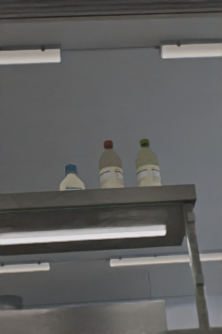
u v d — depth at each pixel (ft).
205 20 13.053
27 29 12.877
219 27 13.257
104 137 16.315
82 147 16.623
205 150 17.205
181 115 15.770
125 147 16.780
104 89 14.680
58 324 22.715
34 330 22.589
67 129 15.895
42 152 16.675
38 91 14.557
